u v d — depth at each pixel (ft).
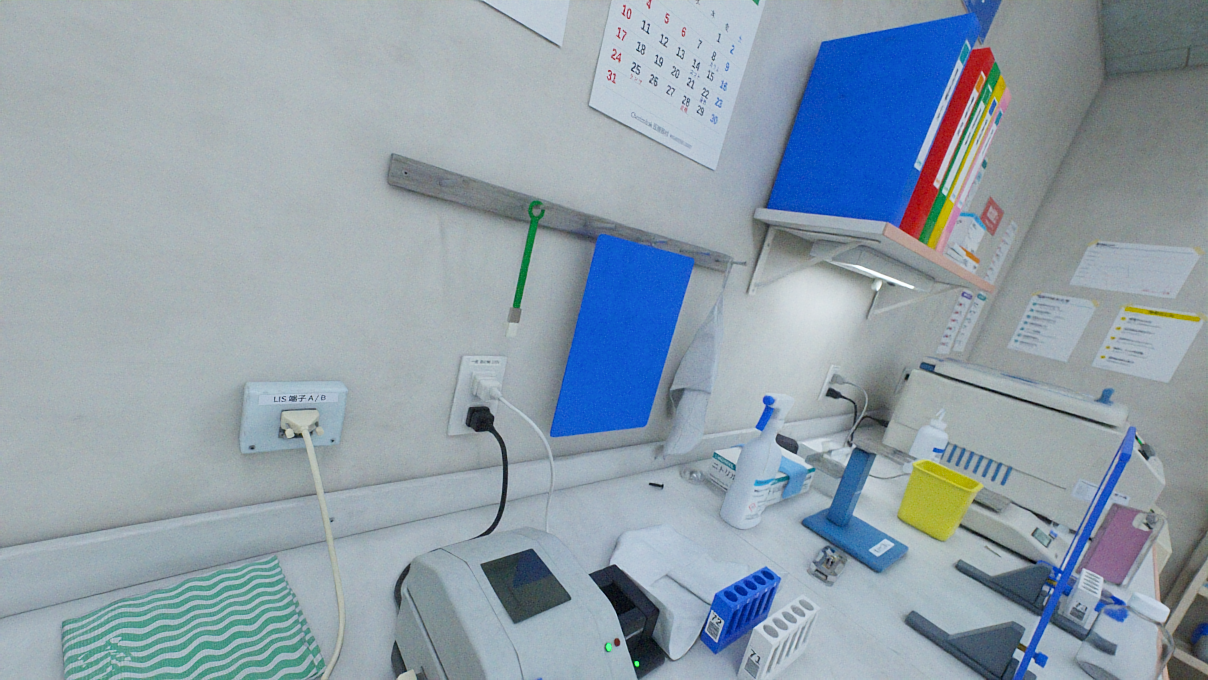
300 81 1.432
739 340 3.473
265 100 1.397
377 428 1.924
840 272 4.159
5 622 1.369
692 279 2.899
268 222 1.488
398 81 1.586
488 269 2.007
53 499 1.402
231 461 1.637
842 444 4.862
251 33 1.339
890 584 2.580
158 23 1.235
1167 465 6.778
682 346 3.056
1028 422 4.196
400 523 2.058
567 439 2.652
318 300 1.641
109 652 1.299
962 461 4.516
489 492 2.322
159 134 1.291
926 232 2.923
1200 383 6.621
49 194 1.215
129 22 1.208
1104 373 7.204
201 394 1.524
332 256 1.625
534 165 1.989
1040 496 4.132
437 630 1.218
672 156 2.467
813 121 2.870
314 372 1.707
